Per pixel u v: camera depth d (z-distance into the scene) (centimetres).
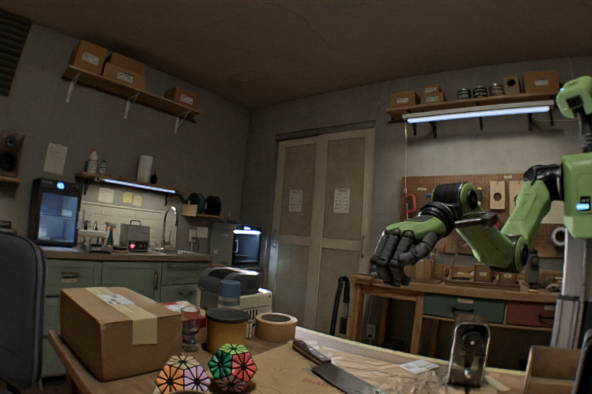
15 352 65.3
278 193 328.5
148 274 205.9
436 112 198.4
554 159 177.2
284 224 319.1
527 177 83.0
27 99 182.7
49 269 153.6
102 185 232.2
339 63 244.0
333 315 186.4
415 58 221.6
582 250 78.3
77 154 215.6
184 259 227.2
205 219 313.9
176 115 287.5
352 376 54.5
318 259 284.7
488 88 210.7
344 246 271.0
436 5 159.5
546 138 181.8
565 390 31.2
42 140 193.6
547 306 125.0
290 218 315.6
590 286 73.8
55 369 147.8
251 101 338.4
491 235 56.7
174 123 286.0
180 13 187.1
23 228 182.2
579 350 43.1
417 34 191.4
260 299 87.6
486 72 212.3
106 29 200.5
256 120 355.9
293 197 316.9
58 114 202.4
